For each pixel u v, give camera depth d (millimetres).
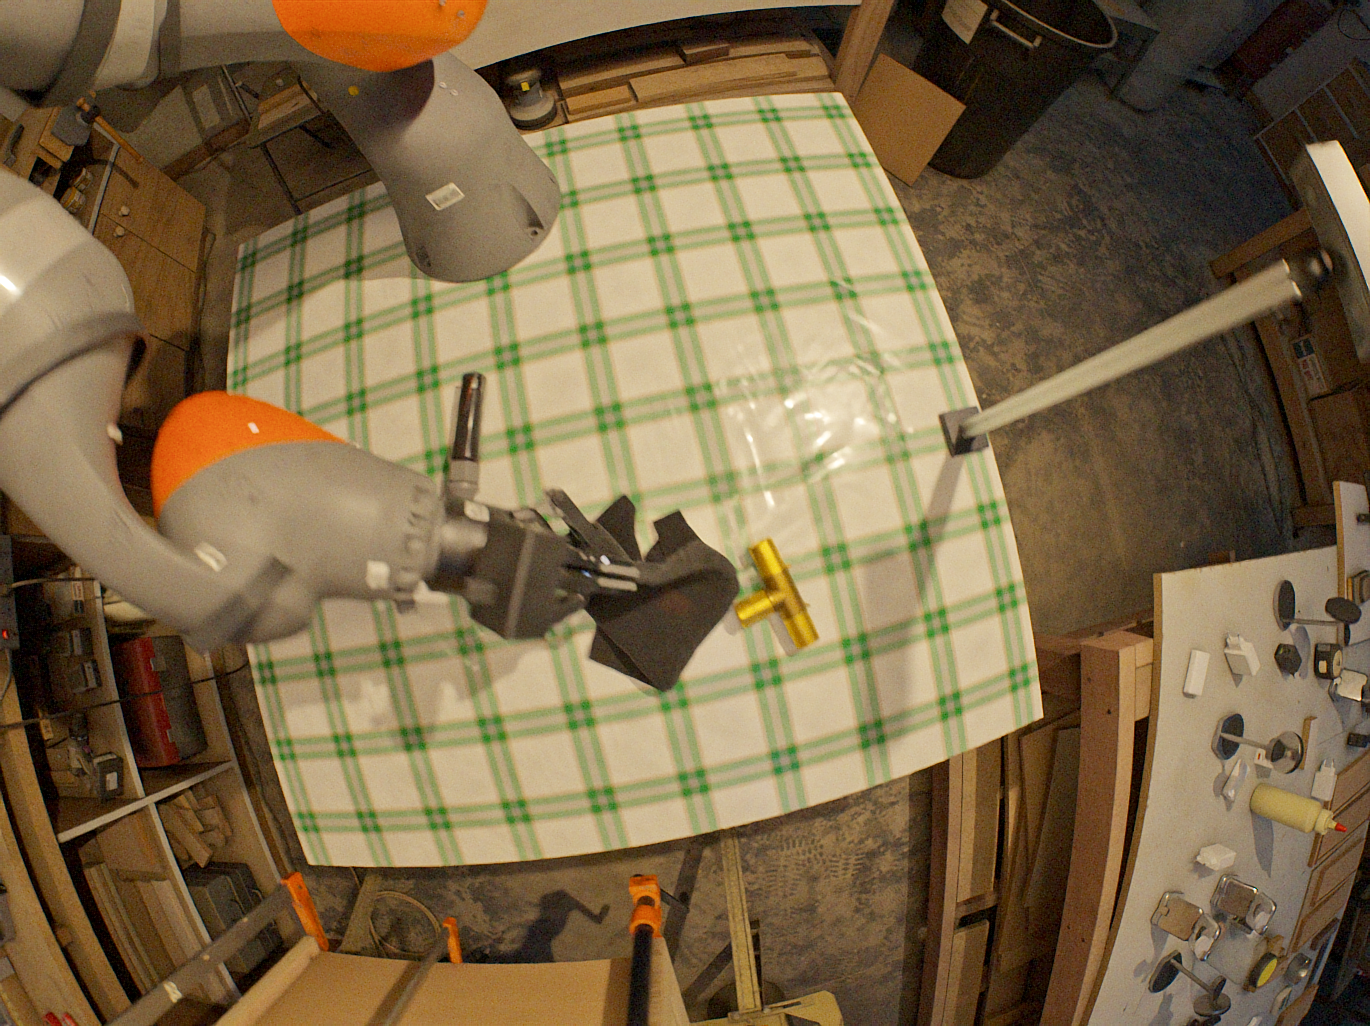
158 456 202
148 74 153
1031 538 1286
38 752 711
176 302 1183
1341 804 464
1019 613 544
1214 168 1514
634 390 573
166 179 1090
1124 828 515
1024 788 930
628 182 608
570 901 1164
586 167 611
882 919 1154
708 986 1128
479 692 533
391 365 577
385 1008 406
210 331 1359
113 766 717
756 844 1189
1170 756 509
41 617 760
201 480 201
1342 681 487
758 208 603
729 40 1022
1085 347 1360
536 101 951
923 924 1148
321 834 506
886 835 1189
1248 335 1392
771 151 616
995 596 547
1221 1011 306
